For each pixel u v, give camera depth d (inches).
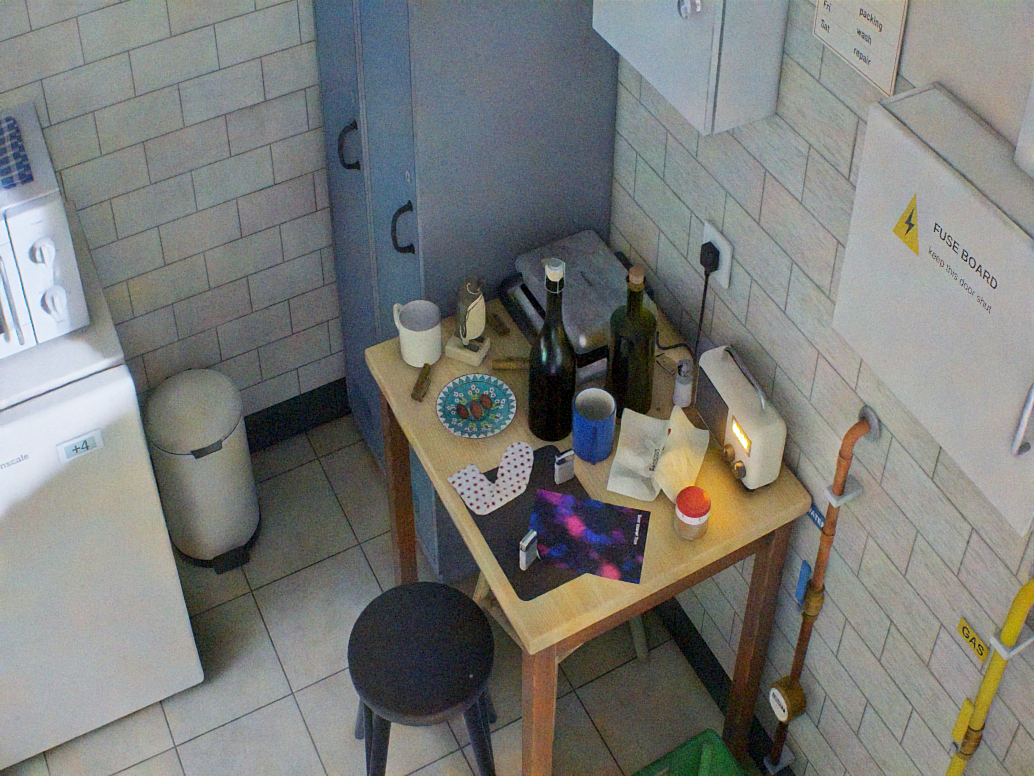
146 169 107.20
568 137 97.48
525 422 91.79
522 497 86.74
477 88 90.54
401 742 108.19
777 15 74.53
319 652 114.44
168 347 118.51
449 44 87.24
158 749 106.80
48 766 105.01
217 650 114.23
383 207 102.46
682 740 108.65
